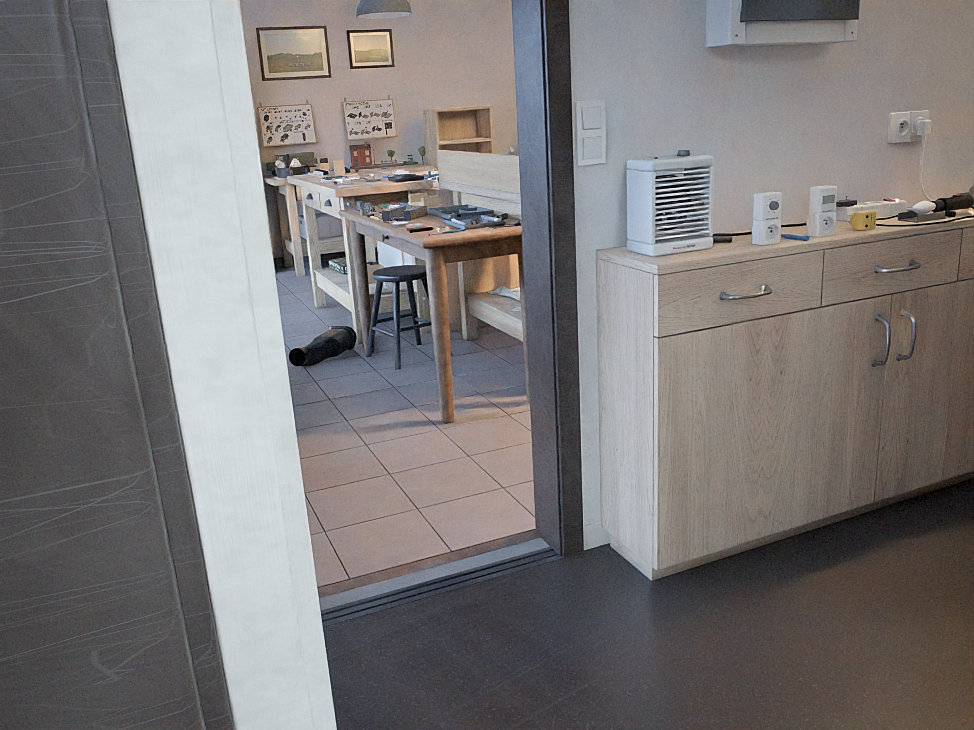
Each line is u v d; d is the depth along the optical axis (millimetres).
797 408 2184
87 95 147
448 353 3285
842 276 2132
